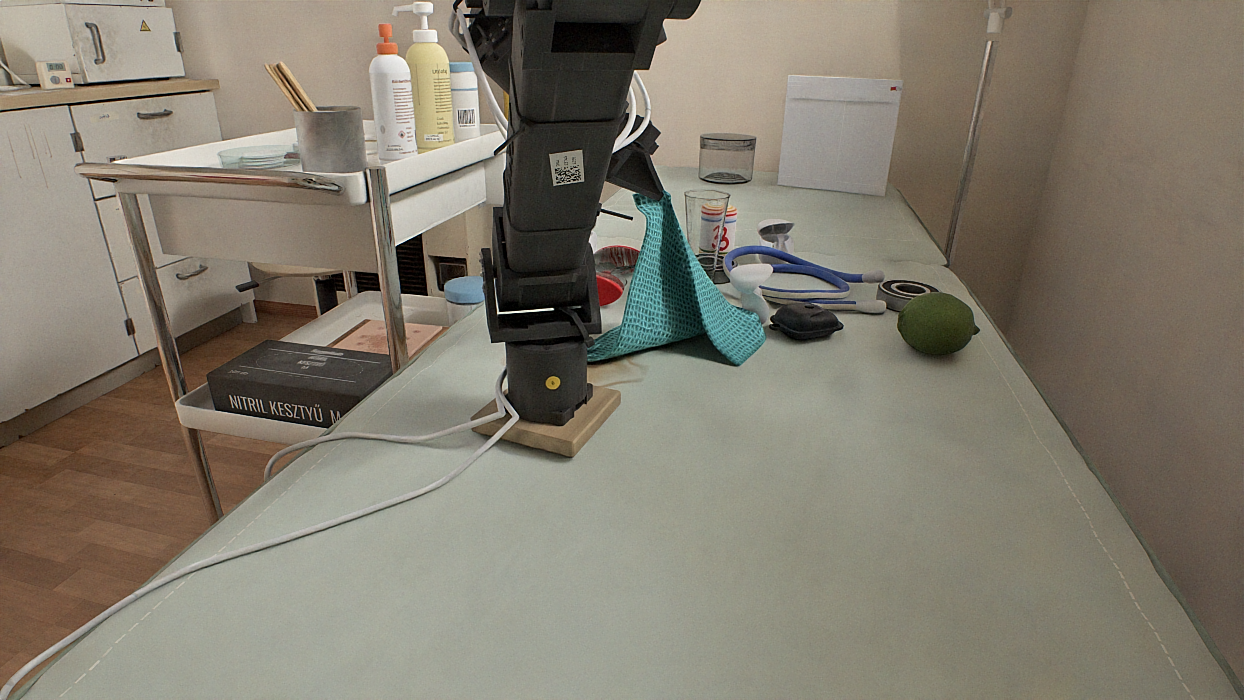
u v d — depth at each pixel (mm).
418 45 916
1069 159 1644
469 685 315
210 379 891
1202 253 1080
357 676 317
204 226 818
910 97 1782
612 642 339
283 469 514
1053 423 560
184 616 347
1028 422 546
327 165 737
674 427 533
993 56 1436
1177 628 355
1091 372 1424
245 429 878
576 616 354
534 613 355
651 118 1964
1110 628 346
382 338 1102
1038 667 324
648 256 618
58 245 1713
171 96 1994
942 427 538
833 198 1337
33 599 1226
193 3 2154
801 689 315
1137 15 1359
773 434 524
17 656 1107
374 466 476
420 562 390
